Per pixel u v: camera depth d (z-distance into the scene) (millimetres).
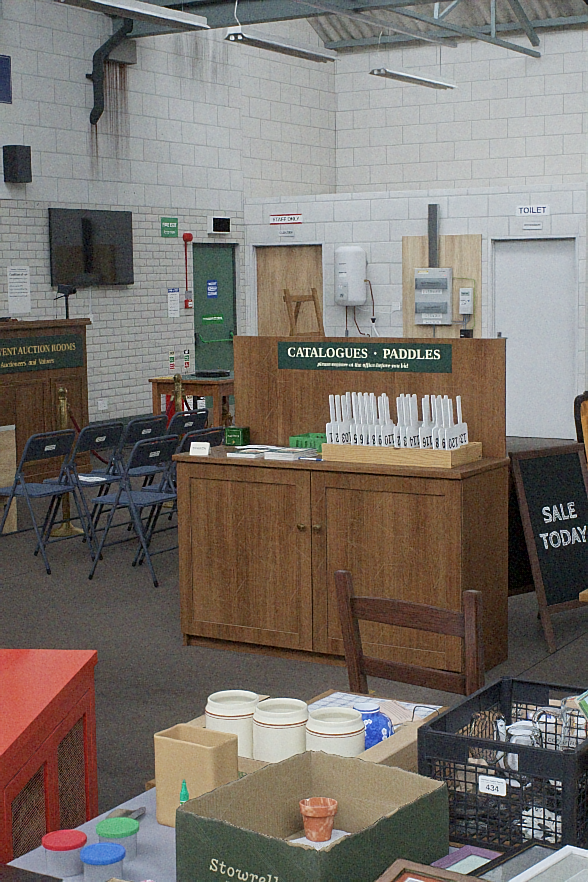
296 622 6459
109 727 5598
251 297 16444
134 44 14356
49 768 2971
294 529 6413
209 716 2927
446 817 2507
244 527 6547
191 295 15508
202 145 15629
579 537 6844
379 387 6658
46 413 11797
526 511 6650
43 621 7332
